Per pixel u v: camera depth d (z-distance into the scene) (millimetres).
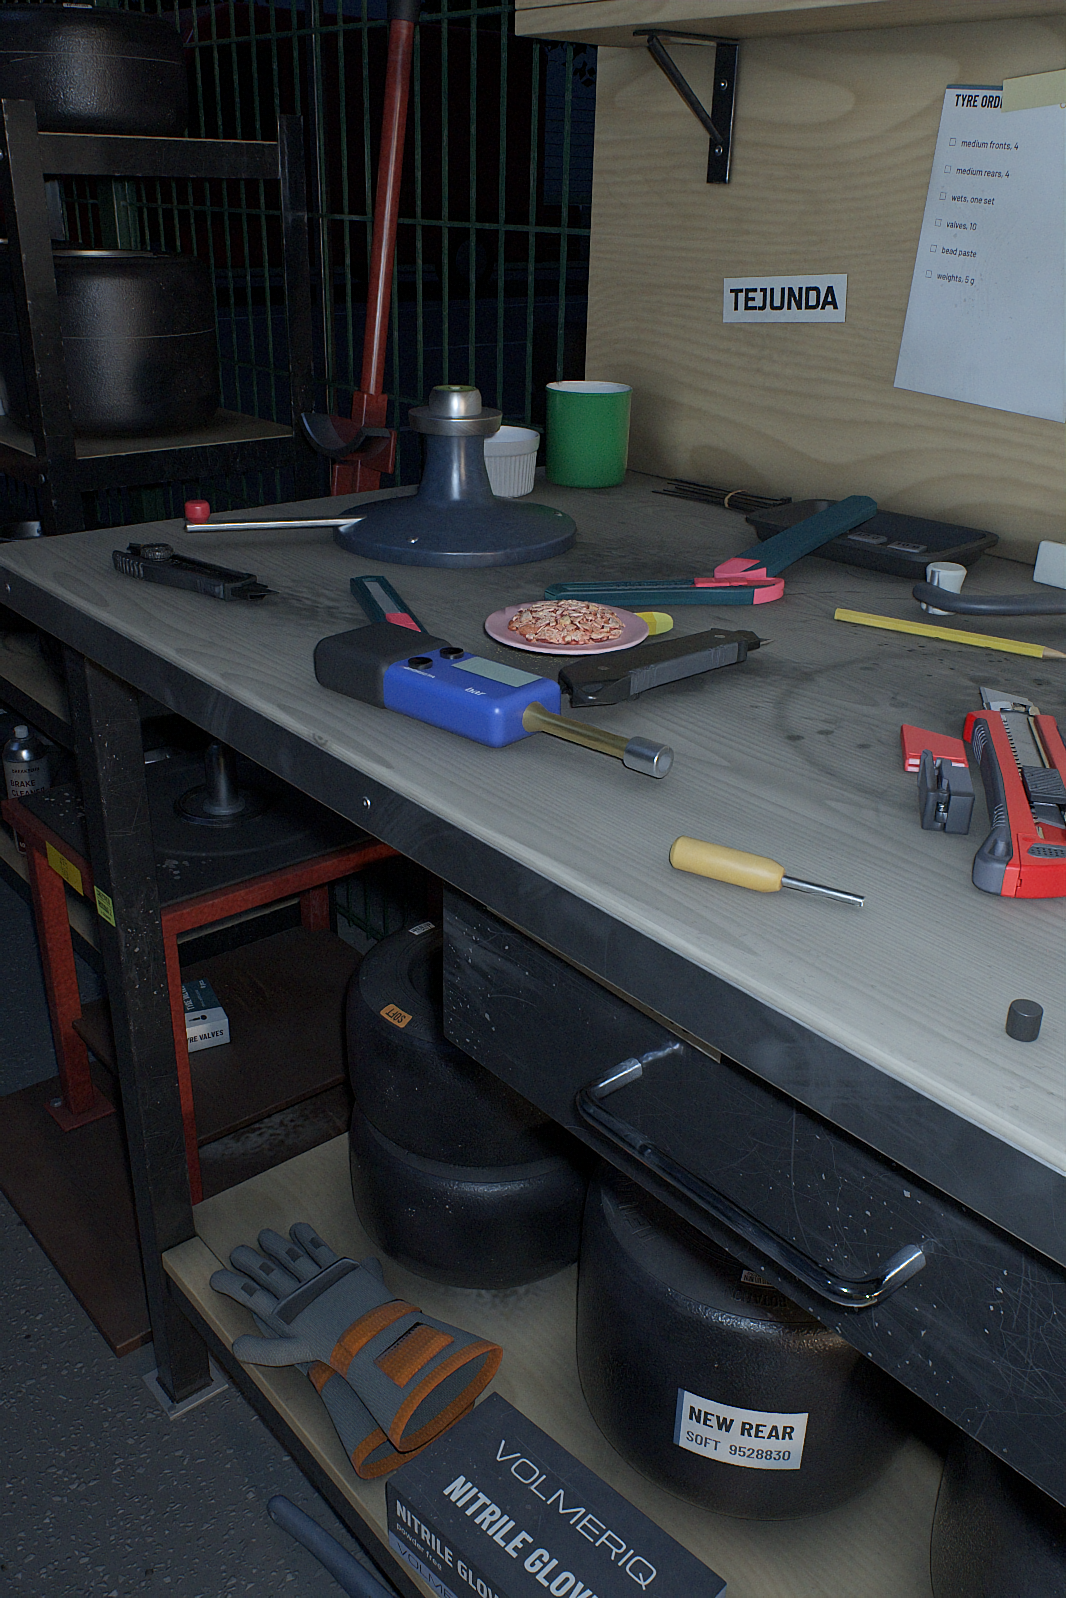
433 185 13573
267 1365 1081
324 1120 1701
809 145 1051
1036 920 512
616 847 560
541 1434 987
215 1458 1270
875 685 751
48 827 1470
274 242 12672
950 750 649
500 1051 687
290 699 710
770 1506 977
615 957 525
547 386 1221
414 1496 938
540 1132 1130
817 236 1067
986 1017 451
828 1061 450
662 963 504
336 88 12560
